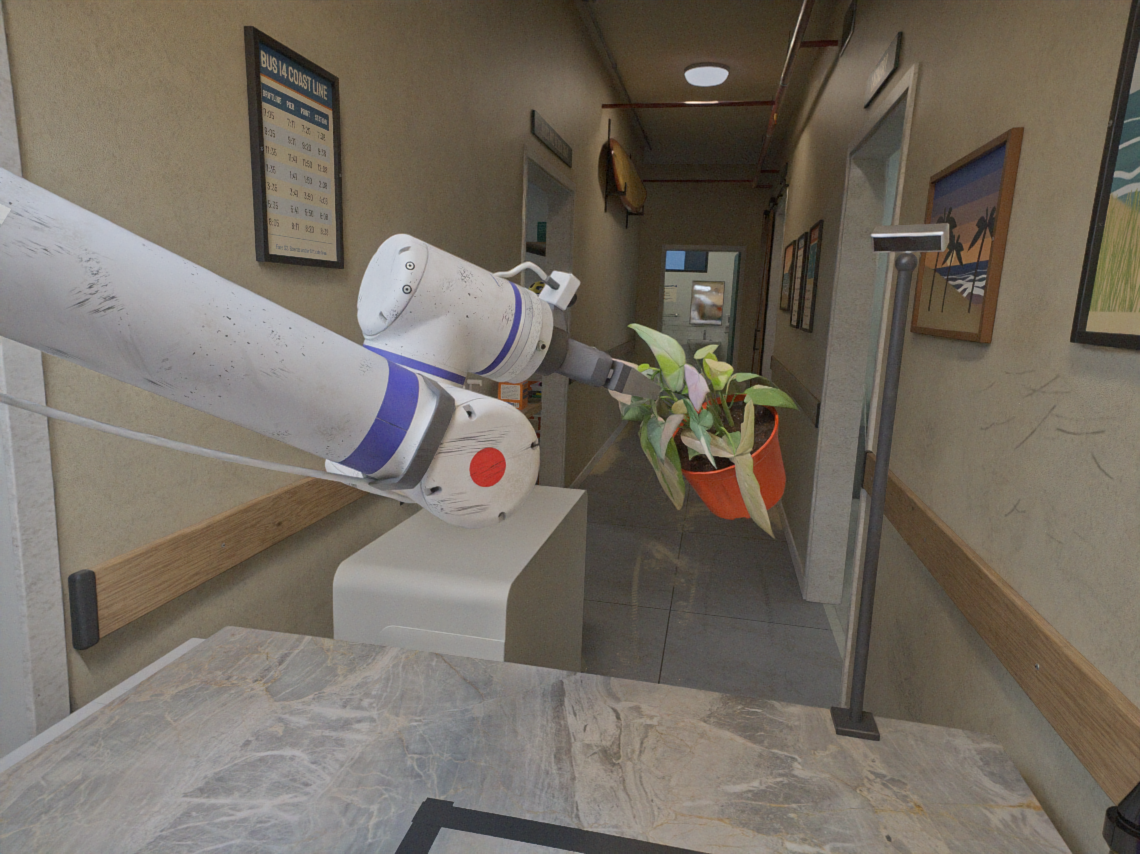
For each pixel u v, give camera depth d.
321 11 1.746
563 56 4.167
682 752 1.027
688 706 1.142
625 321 7.804
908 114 2.219
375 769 0.968
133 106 1.226
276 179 1.593
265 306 0.476
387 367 0.525
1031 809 0.951
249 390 0.462
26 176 1.053
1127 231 0.977
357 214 1.968
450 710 1.107
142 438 0.470
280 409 0.476
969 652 1.441
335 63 1.818
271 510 1.638
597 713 1.113
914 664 1.788
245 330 0.456
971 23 1.739
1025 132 1.363
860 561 2.454
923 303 1.889
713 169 9.169
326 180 1.788
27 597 1.084
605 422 6.862
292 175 1.650
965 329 1.558
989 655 1.345
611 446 7.175
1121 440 0.970
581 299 5.227
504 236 3.289
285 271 1.664
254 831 0.857
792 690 2.775
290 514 1.713
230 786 0.931
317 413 0.486
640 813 0.904
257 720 1.069
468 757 0.998
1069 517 1.089
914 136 2.172
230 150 1.460
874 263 3.300
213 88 1.405
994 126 1.524
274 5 1.572
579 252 5.031
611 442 7.279
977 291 1.505
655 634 3.183
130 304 0.419
